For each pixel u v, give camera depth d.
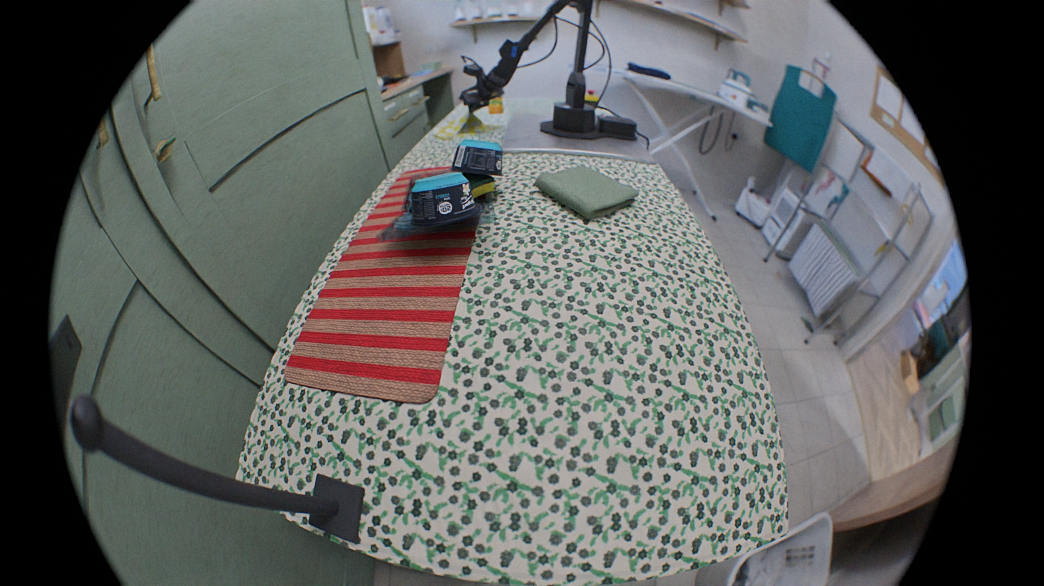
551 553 0.200
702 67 0.994
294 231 0.434
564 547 0.202
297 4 0.149
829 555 0.281
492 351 0.315
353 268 0.405
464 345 0.321
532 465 0.246
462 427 0.270
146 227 0.113
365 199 0.675
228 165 0.229
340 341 0.329
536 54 1.192
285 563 0.318
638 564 0.184
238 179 0.264
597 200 0.429
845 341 0.930
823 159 0.823
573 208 0.443
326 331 0.339
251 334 0.345
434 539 0.209
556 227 0.433
